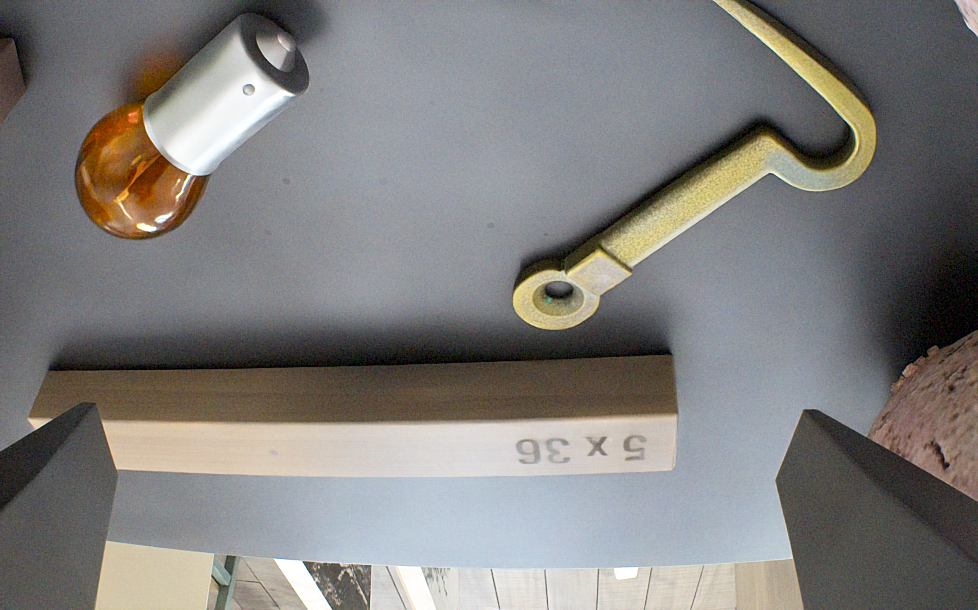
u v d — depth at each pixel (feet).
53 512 0.208
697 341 0.566
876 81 0.404
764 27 0.381
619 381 0.566
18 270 0.574
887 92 0.408
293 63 0.404
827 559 0.232
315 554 0.850
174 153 0.409
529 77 0.431
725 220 0.487
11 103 0.436
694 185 0.456
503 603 7.918
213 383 0.620
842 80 0.397
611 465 0.587
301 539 0.827
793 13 0.384
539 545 0.792
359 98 0.450
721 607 7.782
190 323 0.598
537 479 0.705
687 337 0.564
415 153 0.474
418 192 0.494
